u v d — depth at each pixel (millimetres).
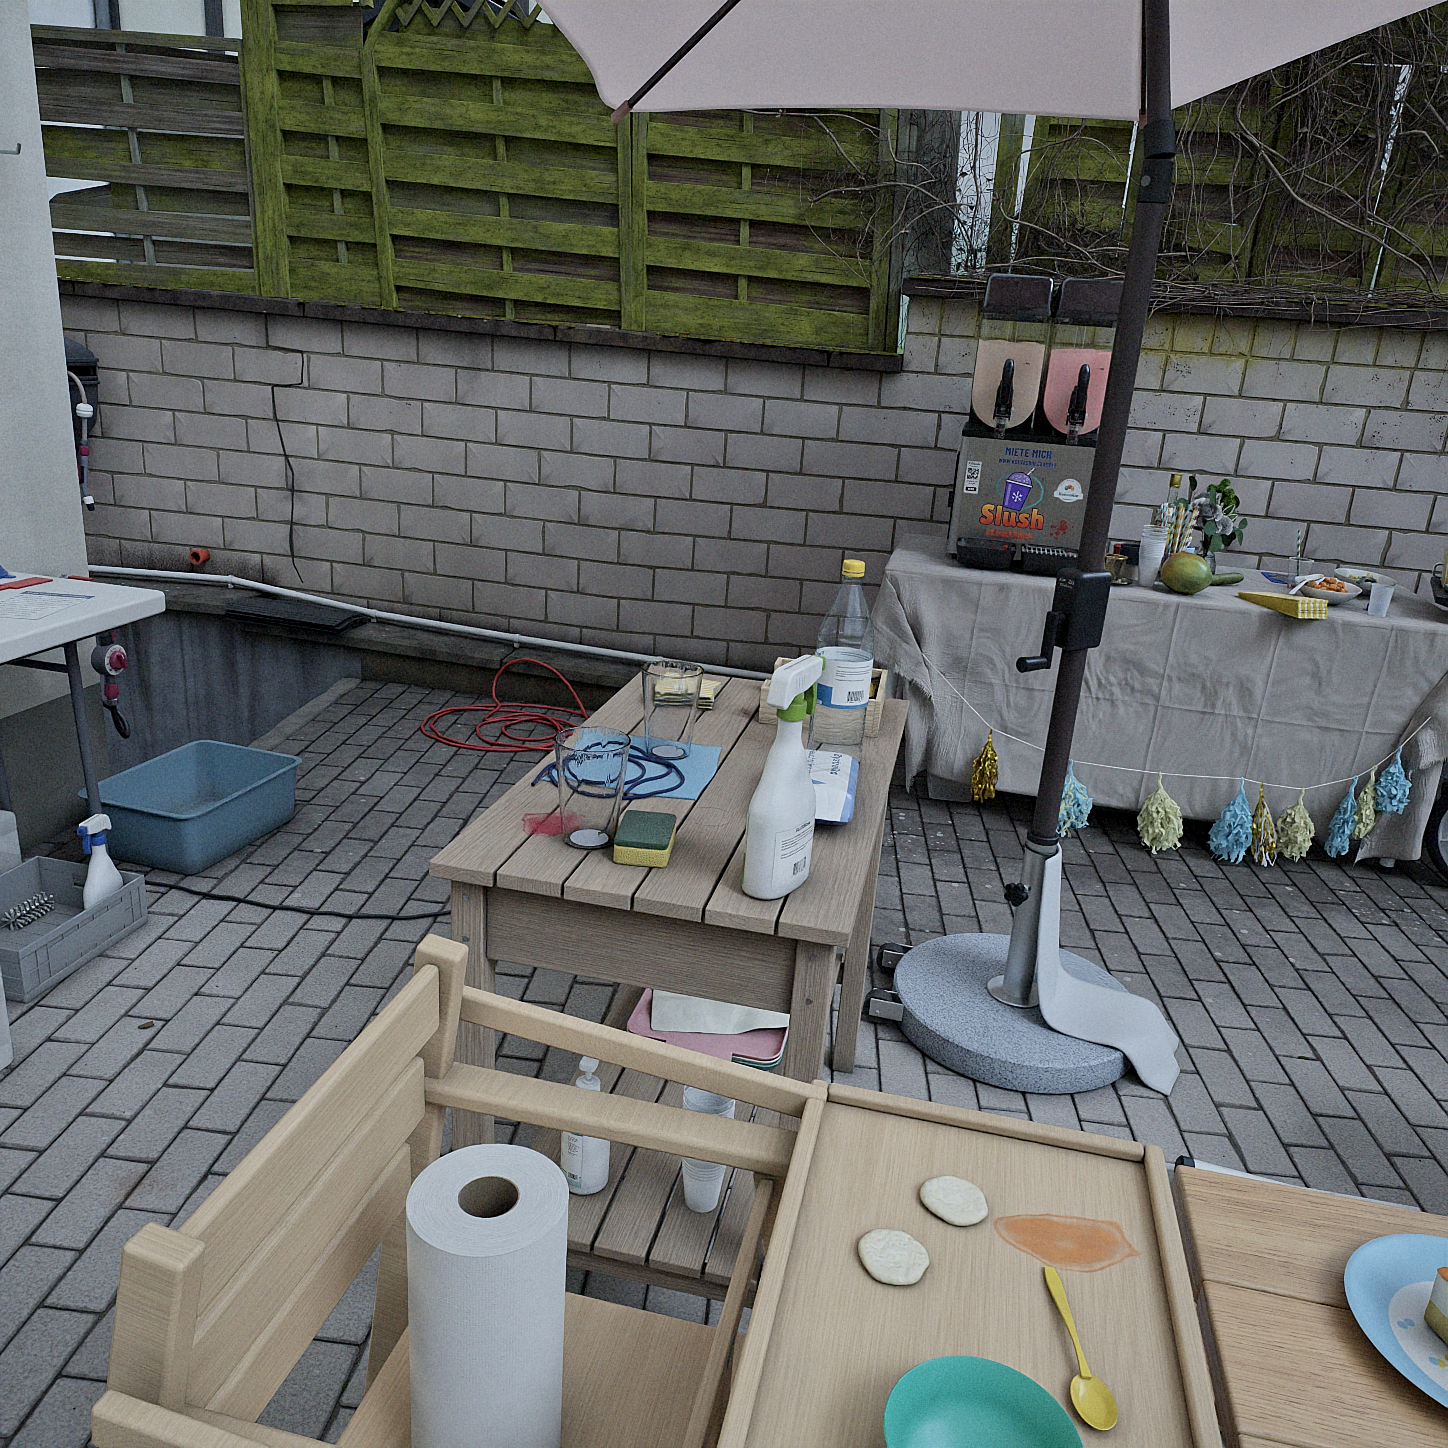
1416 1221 893
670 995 2029
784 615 4348
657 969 1368
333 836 3144
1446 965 2885
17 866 2612
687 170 4070
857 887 1370
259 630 4492
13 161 2630
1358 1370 755
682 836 1472
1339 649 3196
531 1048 2298
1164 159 1947
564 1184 824
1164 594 3319
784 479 4197
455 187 4266
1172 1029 2524
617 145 4064
